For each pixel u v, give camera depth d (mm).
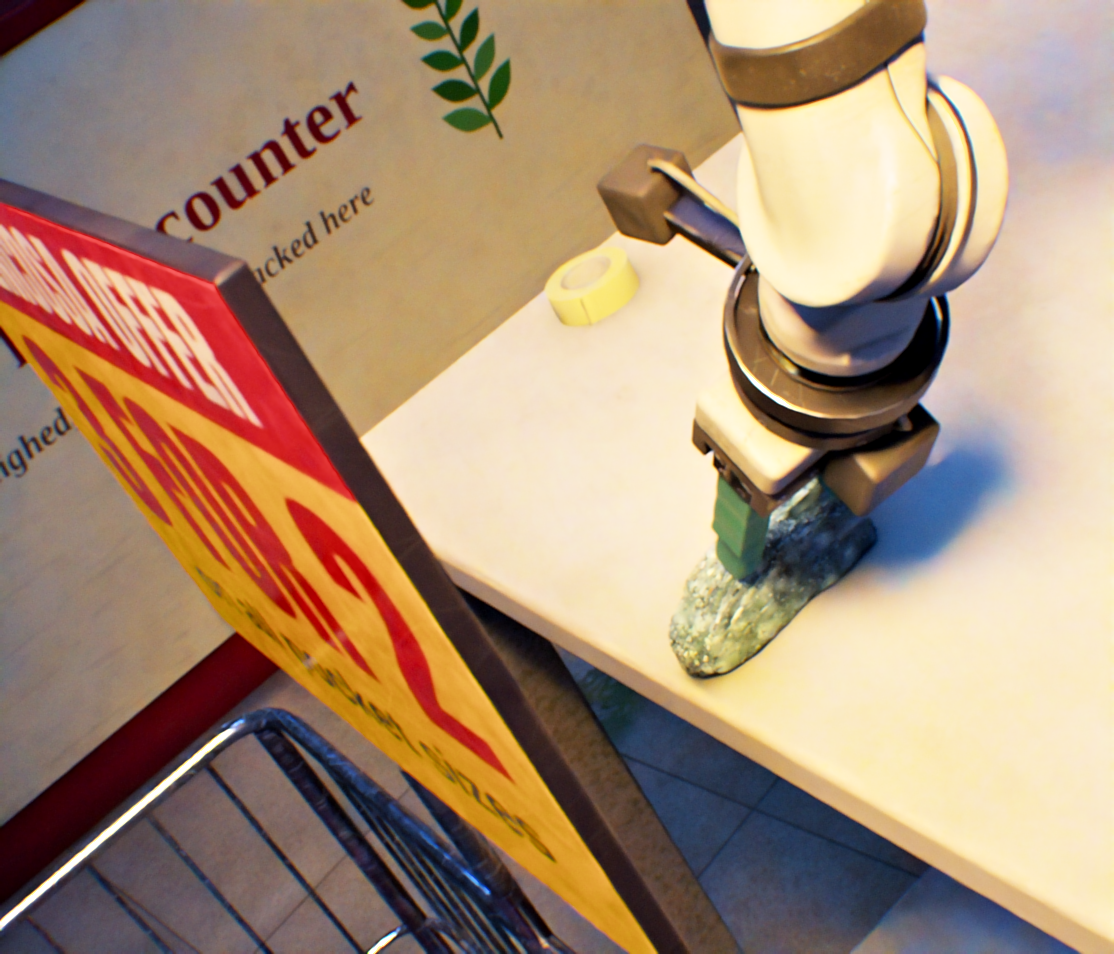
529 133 2284
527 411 927
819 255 419
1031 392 734
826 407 494
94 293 384
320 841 1953
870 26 388
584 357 947
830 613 678
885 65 396
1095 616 610
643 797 1119
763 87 395
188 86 2001
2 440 1980
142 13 1948
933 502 704
